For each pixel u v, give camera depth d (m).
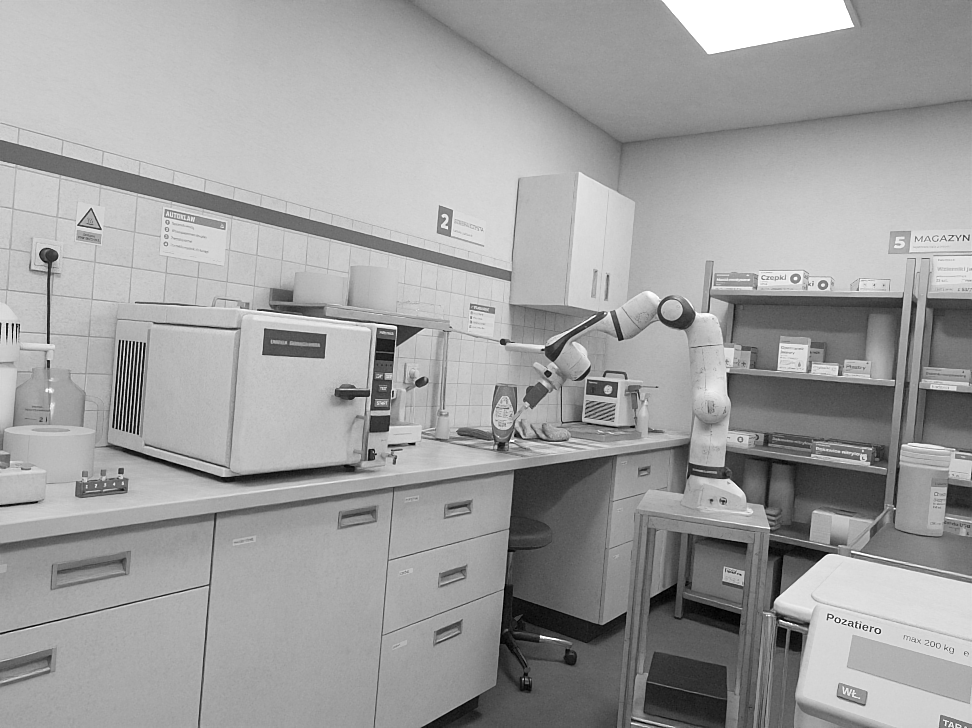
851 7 2.514
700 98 3.495
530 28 2.905
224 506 1.493
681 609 3.524
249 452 1.567
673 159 4.098
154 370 1.788
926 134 3.350
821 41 2.808
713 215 3.945
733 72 3.164
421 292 2.936
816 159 3.636
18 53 1.716
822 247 3.603
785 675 1.220
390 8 2.686
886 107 3.413
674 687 2.208
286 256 2.380
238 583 1.570
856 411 3.481
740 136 3.873
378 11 2.638
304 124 2.408
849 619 0.860
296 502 1.683
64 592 1.275
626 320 2.370
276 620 1.662
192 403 1.680
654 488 3.443
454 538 2.190
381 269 2.397
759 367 3.765
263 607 1.630
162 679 1.441
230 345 1.597
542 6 2.716
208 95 2.120
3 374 1.499
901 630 0.829
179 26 2.032
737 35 2.796
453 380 3.150
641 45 2.974
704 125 3.872
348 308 2.235
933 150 3.331
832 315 3.563
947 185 3.292
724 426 2.304
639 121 3.895
